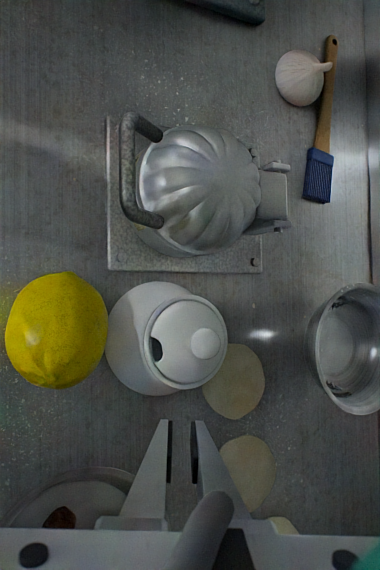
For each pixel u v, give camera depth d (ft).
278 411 1.633
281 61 1.628
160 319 1.122
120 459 1.343
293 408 1.667
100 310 1.126
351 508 1.782
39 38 1.289
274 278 1.653
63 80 1.316
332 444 1.750
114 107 1.388
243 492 1.529
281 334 1.656
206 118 1.546
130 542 0.341
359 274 1.867
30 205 1.255
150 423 1.394
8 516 1.108
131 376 1.207
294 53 1.619
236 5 1.565
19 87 1.256
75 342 1.022
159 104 1.462
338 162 1.840
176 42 1.504
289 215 1.702
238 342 1.564
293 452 1.657
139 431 1.376
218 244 1.310
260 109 1.660
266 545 0.344
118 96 1.396
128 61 1.417
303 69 1.600
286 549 0.341
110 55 1.390
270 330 1.633
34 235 1.257
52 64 1.303
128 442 1.358
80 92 1.339
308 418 1.699
